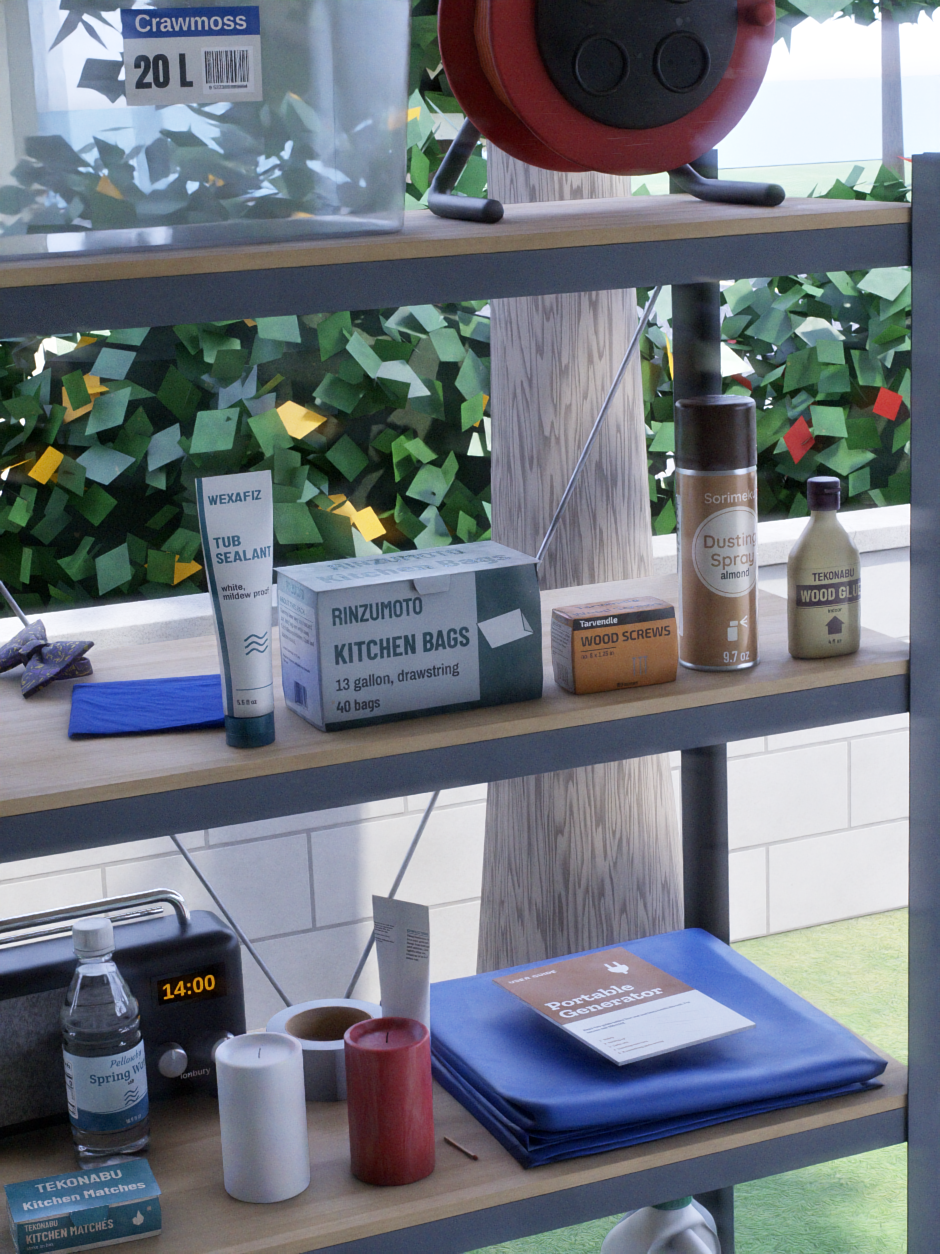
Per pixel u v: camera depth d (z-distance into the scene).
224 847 4.218
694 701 1.743
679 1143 1.829
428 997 1.839
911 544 1.789
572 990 2.020
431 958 4.436
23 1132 1.865
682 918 3.947
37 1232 1.682
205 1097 1.951
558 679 1.774
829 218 1.705
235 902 4.249
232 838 4.221
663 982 2.029
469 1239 1.761
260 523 1.630
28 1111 1.854
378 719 1.687
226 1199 1.768
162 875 4.181
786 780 4.679
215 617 1.628
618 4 1.722
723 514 1.770
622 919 3.827
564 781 3.796
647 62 1.739
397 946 1.843
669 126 1.764
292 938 4.310
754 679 1.772
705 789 2.231
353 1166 1.795
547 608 2.043
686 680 1.778
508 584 1.709
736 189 1.860
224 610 1.623
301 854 4.282
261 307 1.546
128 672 1.877
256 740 1.644
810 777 4.701
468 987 2.082
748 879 4.691
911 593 1.799
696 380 2.136
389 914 1.844
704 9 1.744
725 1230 2.328
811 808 4.718
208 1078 1.923
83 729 1.688
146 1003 1.884
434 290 1.593
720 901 2.244
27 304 1.483
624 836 3.814
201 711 1.731
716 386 2.117
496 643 1.714
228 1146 1.760
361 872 4.339
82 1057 1.792
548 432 3.733
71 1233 1.691
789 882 4.733
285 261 1.546
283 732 1.680
